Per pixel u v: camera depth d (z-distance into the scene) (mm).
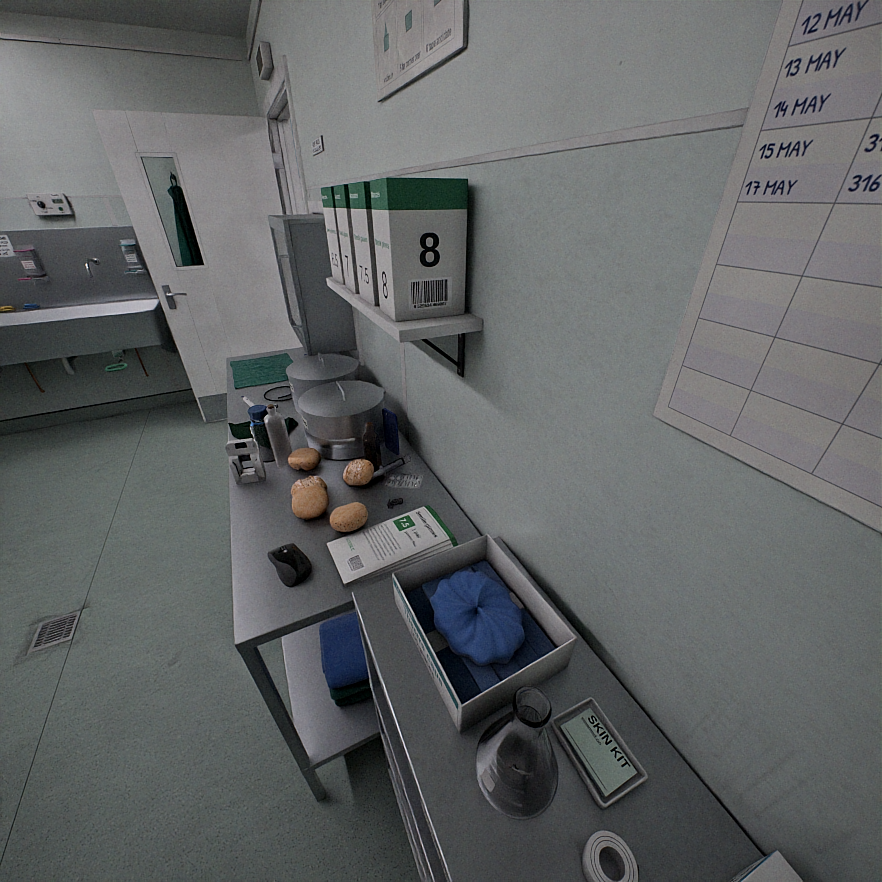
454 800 473
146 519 2216
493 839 443
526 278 585
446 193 628
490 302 688
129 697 1412
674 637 489
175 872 1034
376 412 1196
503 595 653
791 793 394
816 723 358
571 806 467
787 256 293
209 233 2574
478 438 854
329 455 1198
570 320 525
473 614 618
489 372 747
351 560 849
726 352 349
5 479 2541
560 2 424
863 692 319
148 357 3232
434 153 741
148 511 2273
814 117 261
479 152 617
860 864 348
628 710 556
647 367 435
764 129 286
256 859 1057
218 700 1405
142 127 2210
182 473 2592
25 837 1087
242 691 1432
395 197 603
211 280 2707
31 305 2716
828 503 305
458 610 615
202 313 2781
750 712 417
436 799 474
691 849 433
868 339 263
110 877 1023
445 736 531
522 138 525
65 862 1046
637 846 436
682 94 339
